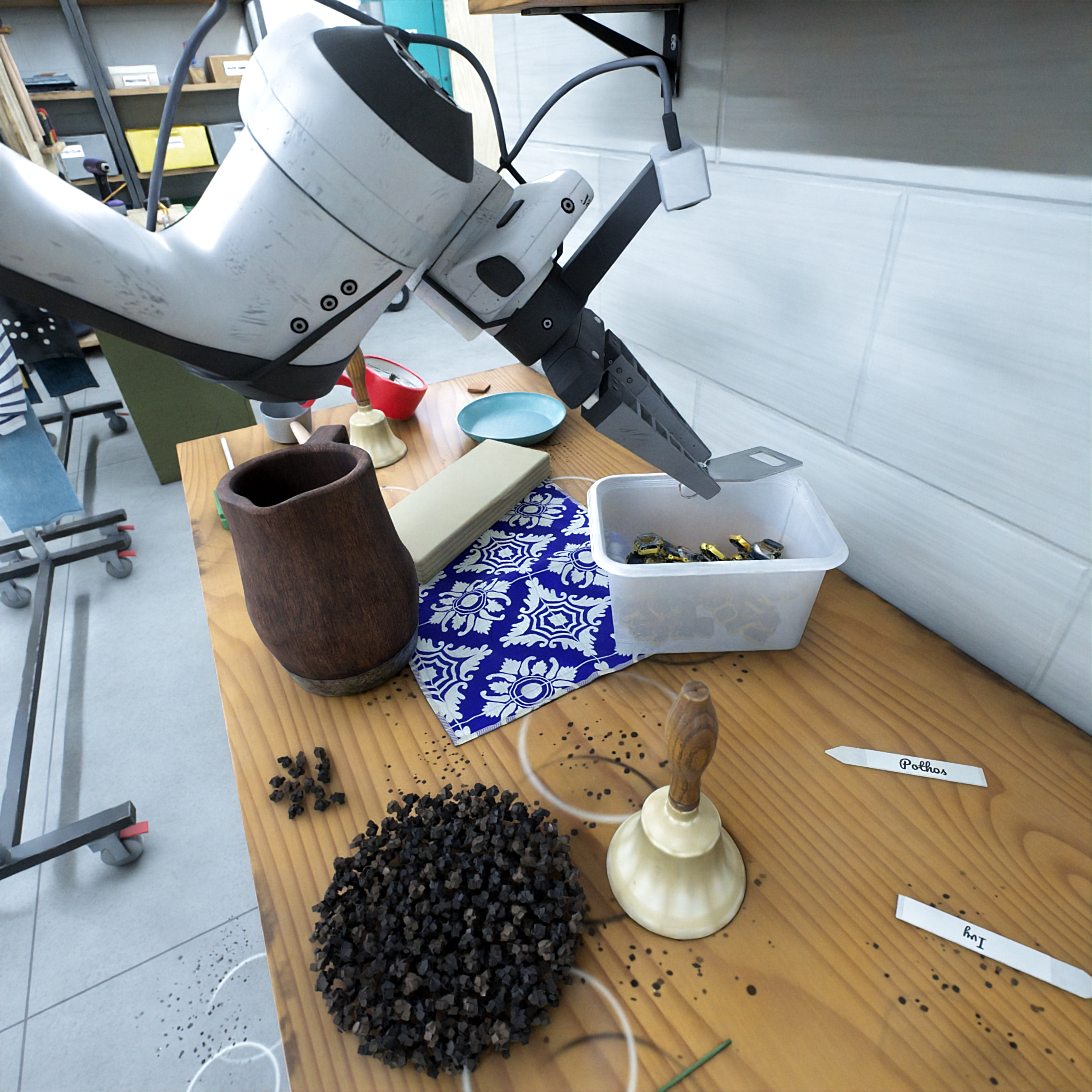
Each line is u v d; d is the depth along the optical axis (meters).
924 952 0.365
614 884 0.398
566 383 0.407
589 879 0.408
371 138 0.282
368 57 0.280
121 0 3.479
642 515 0.608
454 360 3.730
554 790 0.459
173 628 1.999
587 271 0.418
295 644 0.488
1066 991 0.347
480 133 4.219
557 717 0.510
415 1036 0.322
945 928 0.372
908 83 0.452
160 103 3.945
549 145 0.864
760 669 0.539
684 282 0.714
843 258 0.536
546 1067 0.332
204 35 0.279
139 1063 1.109
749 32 0.549
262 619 0.487
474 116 4.155
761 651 0.555
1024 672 0.509
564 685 0.534
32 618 1.849
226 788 1.534
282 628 0.482
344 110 0.277
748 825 0.431
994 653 0.526
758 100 0.561
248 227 0.298
